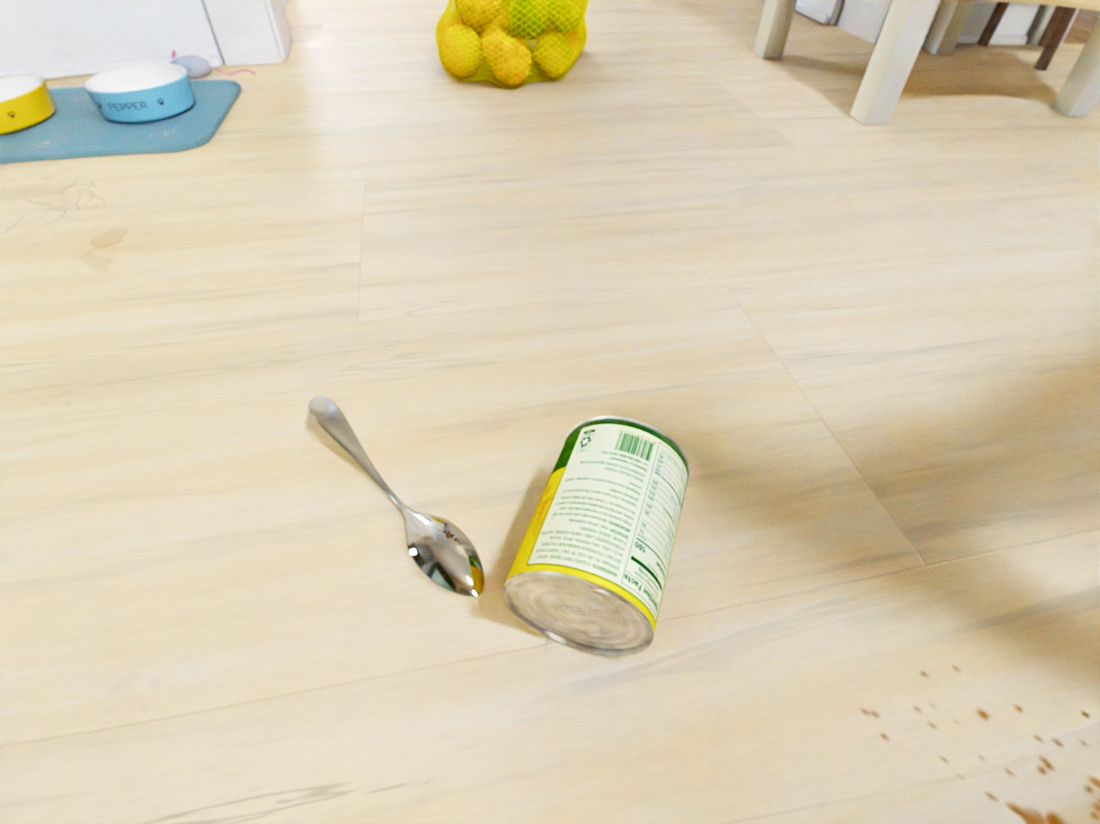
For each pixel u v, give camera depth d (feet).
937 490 1.220
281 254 1.796
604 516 0.859
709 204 2.100
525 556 0.861
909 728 0.893
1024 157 2.503
